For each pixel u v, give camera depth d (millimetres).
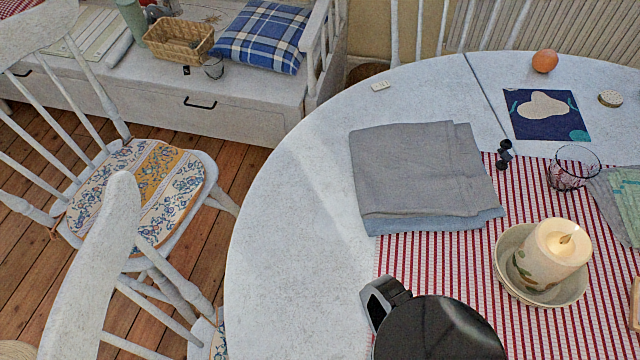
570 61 1097
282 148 952
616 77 1057
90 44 1645
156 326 1461
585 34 1626
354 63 2087
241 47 1473
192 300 946
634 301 692
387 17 1848
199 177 1261
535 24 1643
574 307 725
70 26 1101
